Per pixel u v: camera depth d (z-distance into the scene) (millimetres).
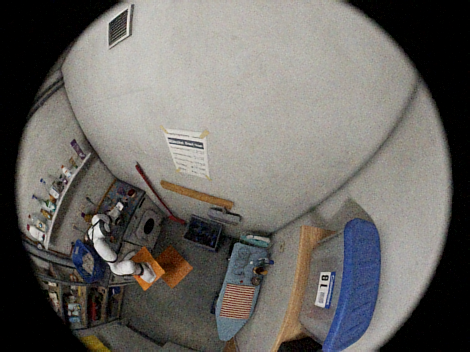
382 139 204
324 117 267
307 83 211
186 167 645
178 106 356
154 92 310
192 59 214
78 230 633
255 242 1063
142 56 181
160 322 942
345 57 100
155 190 1087
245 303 780
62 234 372
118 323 511
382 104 128
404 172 125
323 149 353
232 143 450
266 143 411
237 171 573
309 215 674
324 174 437
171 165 666
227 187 706
